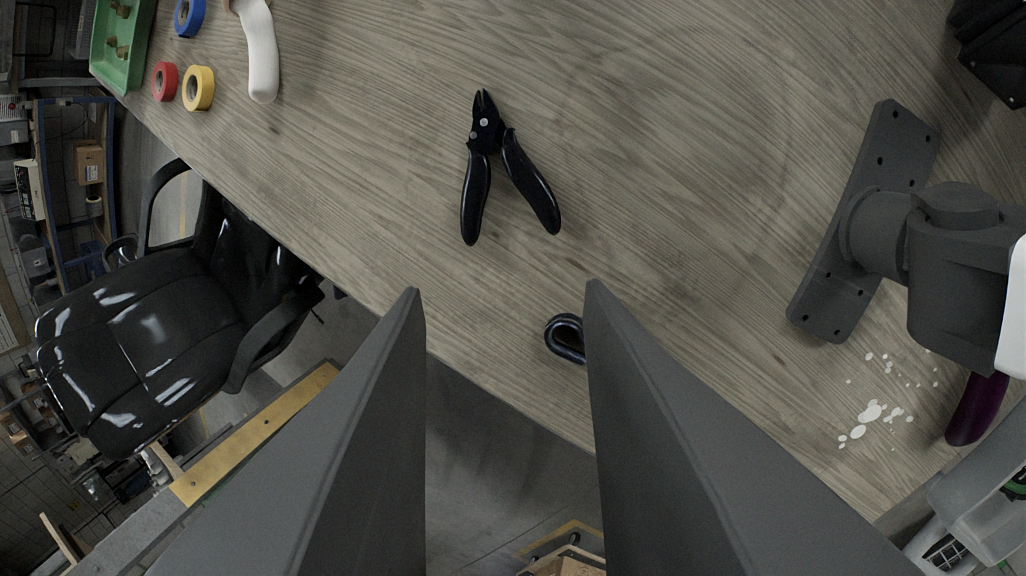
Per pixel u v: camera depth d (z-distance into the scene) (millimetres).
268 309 795
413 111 254
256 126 301
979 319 75
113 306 592
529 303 290
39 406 1668
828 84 160
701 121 201
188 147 344
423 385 72
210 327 781
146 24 277
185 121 330
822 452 259
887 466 239
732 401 270
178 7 247
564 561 1462
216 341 763
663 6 177
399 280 319
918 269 103
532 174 238
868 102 153
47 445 1776
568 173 242
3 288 1200
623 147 224
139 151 1564
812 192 192
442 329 326
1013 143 101
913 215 110
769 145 192
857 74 148
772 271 222
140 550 536
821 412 246
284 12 243
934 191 102
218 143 325
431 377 1426
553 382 313
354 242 318
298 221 329
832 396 238
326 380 1453
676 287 250
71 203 1641
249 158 319
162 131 352
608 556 60
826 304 207
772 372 249
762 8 156
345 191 299
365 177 288
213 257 836
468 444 1527
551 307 286
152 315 675
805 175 190
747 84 181
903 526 1028
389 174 281
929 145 136
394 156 273
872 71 143
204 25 268
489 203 267
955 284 82
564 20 199
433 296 314
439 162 265
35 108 830
